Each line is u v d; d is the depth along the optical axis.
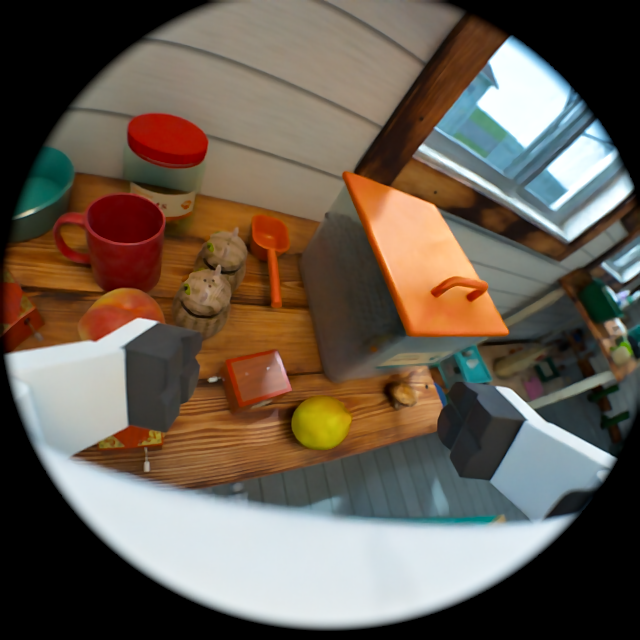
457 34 0.328
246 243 0.476
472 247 0.850
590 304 1.167
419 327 0.276
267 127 0.418
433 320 0.294
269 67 0.345
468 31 0.323
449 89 0.401
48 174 0.338
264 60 0.336
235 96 0.367
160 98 0.341
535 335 2.265
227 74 0.340
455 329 0.306
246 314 0.402
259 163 0.468
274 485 0.994
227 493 0.909
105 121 0.341
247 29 0.298
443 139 0.563
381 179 0.533
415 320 0.279
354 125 0.446
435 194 0.597
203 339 0.353
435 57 0.362
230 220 0.487
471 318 0.336
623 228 0.973
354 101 0.411
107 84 0.299
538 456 0.052
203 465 0.279
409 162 0.512
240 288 0.421
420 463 1.340
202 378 0.328
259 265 0.464
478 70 0.379
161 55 0.295
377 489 1.167
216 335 0.364
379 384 0.450
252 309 0.412
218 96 0.361
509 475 0.057
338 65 0.361
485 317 0.356
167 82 0.327
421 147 0.528
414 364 0.410
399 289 0.295
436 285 0.337
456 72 0.378
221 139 0.416
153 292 0.353
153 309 0.276
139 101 0.335
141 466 0.251
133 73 0.301
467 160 0.623
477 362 1.292
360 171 0.507
